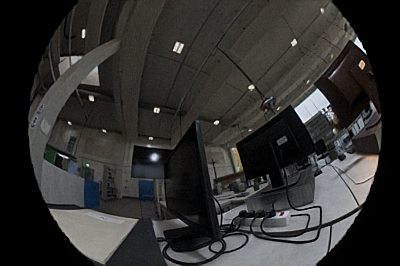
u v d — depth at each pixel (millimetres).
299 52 4246
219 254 121
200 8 2559
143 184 7072
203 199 190
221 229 279
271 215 215
